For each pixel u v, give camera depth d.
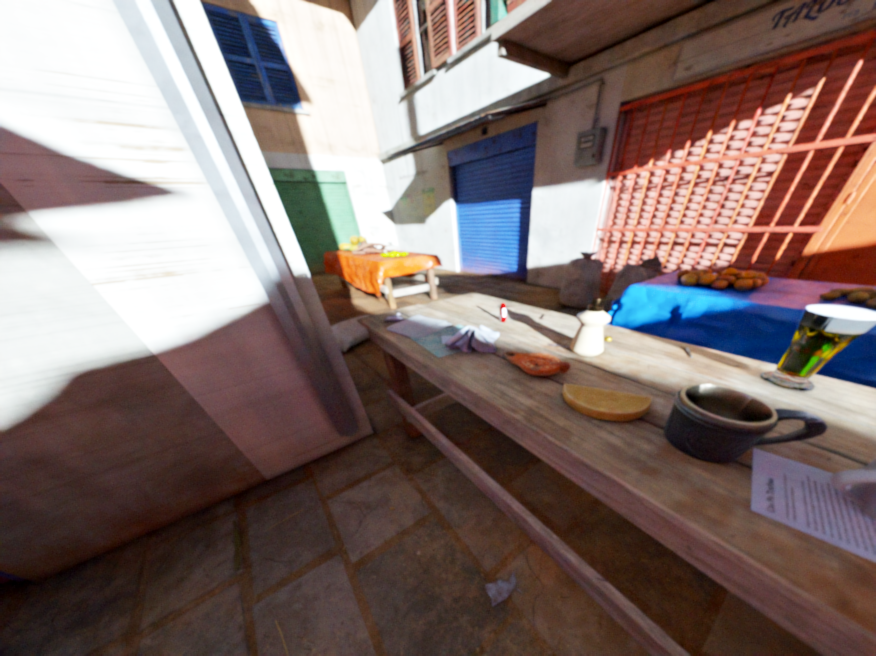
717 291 1.461
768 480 0.350
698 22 1.955
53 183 0.568
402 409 1.140
